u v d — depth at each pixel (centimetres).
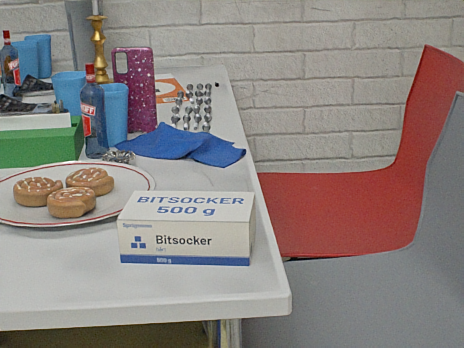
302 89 199.6
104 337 208.2
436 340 120.9
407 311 130.2
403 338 122.6
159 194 93.2
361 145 205.9
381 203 175.5
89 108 121.0
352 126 204.0
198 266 86.9
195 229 85.7
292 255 145.8
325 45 196.1
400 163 181.9
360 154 206.8
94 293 81.4
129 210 88.7
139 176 111.4
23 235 96.2
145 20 190.8
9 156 120.3
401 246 150.2
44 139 119.8
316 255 146.0
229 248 86.1
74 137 121.0
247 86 198.3
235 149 124.2
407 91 201.8
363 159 207.3
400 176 180.3
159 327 212.5
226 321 86.2
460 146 130.5
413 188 173.0
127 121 136.1
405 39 197.0
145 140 131.3
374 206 174.6
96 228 97.7
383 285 137.6
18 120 123.4
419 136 175.7
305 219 169.0
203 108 152.4
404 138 182.5
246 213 86.9
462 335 119.5
